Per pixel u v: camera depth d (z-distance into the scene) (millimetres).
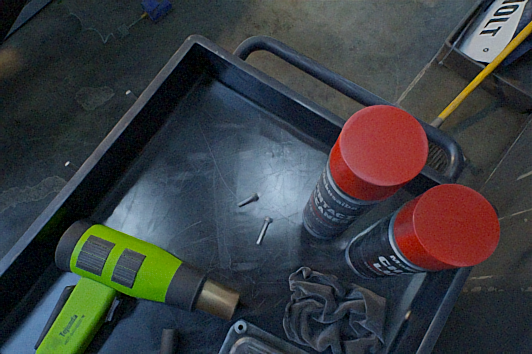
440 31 1634
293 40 1622
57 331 485
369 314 493
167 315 528
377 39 1624
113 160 540
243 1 1672
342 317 525
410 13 1657
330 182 344
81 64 1586
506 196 1152
